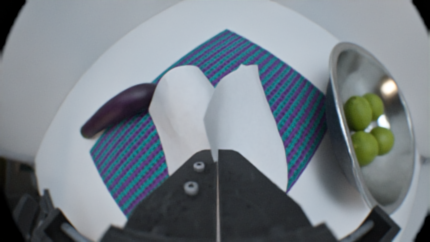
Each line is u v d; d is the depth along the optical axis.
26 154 0.141
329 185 0.160
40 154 0.190
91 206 0.156
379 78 0.151
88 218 0.146
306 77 0.225
